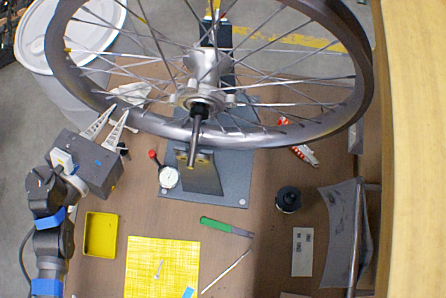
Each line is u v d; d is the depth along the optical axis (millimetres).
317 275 830
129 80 1007
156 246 853
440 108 211
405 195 192
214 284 825
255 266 840
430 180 195
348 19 454
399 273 177
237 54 2023
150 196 897
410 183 195
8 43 1896
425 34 232
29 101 1930
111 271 831
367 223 607
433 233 184
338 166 924
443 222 186
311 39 2065
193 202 893
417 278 175
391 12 237
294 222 876
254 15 2120
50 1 1258
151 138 949
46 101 1929
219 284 825
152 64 1024
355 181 630
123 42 1268
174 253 848
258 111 967
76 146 619
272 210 887
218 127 876
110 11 1225
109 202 890
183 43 2048
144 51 2032
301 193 901
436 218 187
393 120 209
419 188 193
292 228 871
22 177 1775
